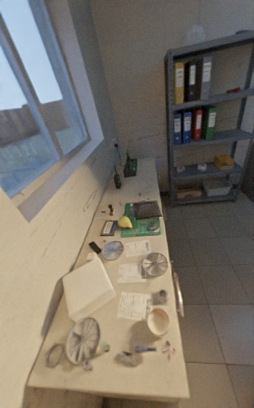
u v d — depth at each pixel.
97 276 0.567
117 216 0.942
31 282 0.477
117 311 0.524
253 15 1.364
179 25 1.425
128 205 1.011
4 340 0.382
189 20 1.403
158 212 0.881
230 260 1.477
